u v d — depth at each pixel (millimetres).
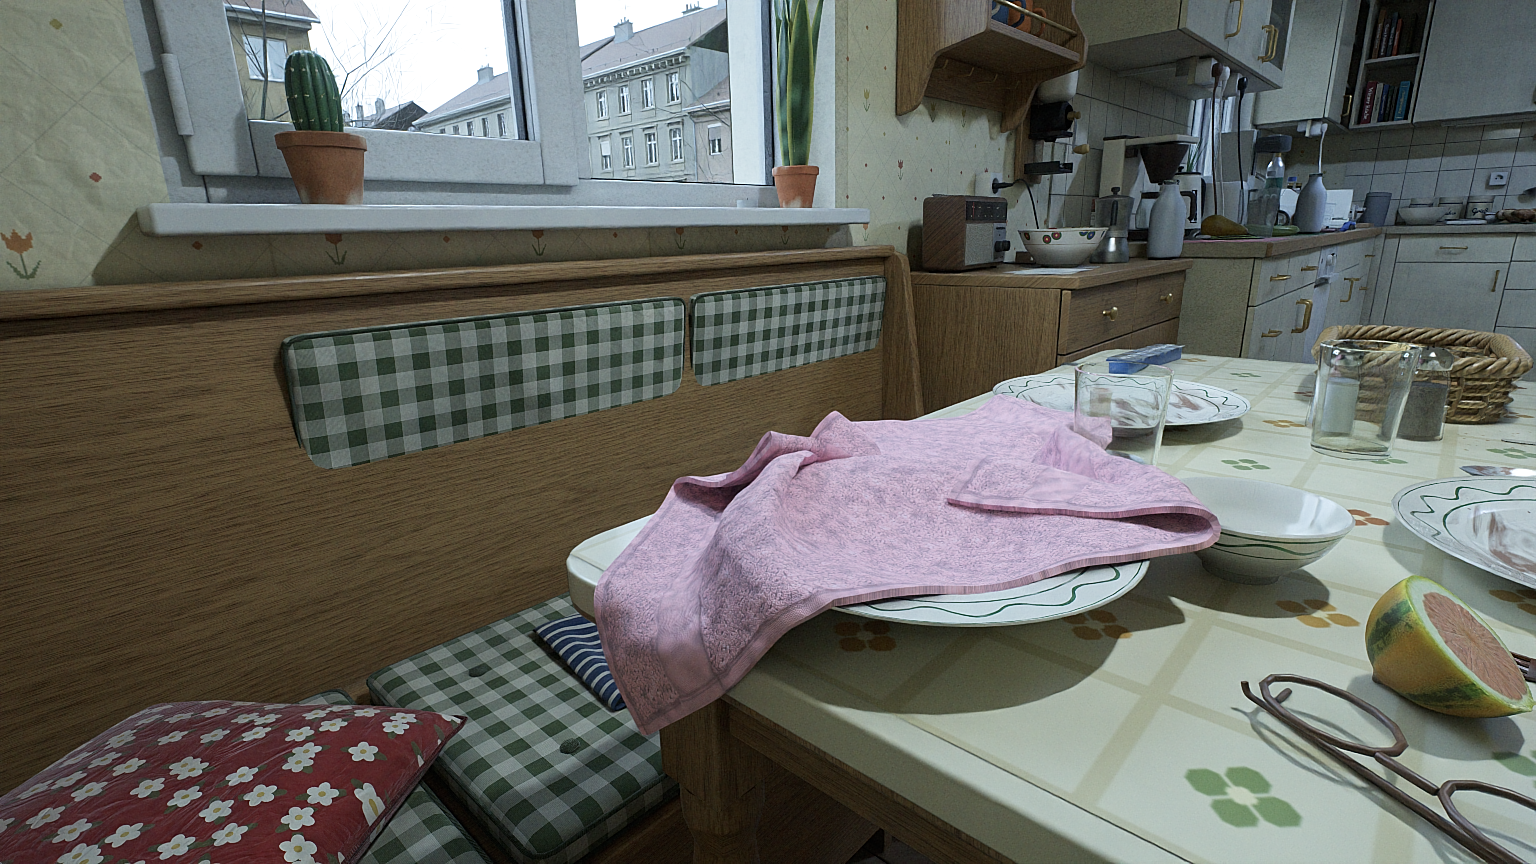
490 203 1083
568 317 1051
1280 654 360
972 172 1892
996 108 1901
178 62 788
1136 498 426
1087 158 2393
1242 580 430
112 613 746
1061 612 331
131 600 756
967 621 326
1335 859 244
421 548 969
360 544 912
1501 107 3777
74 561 718
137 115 718
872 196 1600
